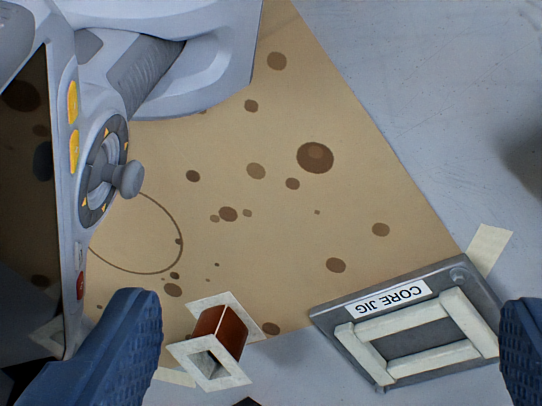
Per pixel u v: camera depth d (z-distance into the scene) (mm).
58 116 205
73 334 278
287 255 462
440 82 359
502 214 401
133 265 507
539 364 157
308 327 504
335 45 361
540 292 430
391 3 339
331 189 419
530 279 426
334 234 440
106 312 182
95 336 169
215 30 324
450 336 459
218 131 412
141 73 293
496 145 374
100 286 532
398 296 447
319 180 417
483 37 339
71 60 206
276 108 392
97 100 238
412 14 340
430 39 346
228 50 341
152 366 192
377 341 480
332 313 473
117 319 177
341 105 381
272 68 377
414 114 374
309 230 444
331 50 363
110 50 284
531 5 324
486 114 364
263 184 429
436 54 350
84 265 267
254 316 509
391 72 362
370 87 371
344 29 354
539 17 326
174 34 305
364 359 482
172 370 577
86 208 245
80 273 264
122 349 166
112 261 510
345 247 445
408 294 444
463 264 418
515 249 414
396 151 392
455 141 378
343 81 371
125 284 523
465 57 347
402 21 344
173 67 335
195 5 303
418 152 389
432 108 369
